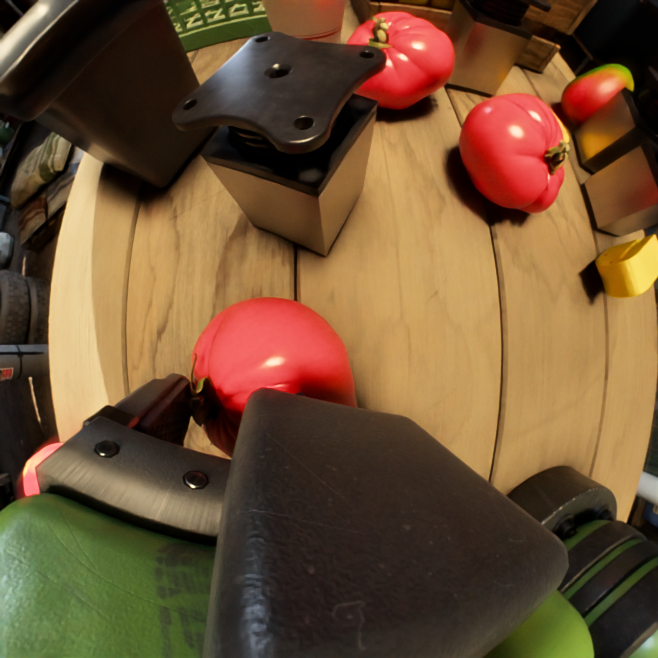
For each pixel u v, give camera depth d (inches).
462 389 5.91
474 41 4.02
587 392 5.68
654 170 2.85
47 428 38.43
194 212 6.40
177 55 3.21
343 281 6.14
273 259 6.23
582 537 3.00
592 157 5.18
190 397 3.40
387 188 6.21
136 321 6.33
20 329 29.12
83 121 2.62
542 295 5.92
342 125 2.84
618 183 4.22
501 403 5.95
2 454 39.34
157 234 6.42
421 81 4.56
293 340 3.34
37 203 32.08
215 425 3.79
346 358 4.09
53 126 3.41
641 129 2.97
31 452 38.53
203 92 2.13
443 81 4.59
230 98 2.10
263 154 2.88
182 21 5.23
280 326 3.42
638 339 5.59
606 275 4.74
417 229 6.13
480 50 4.28
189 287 6.29
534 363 5.85
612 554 2.13
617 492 5.26
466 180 6.15
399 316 6.06
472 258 6.05
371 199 6.21
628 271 3.82
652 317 5.56
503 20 3.07
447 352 5.97
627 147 3.80
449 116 6.27
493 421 5.82
